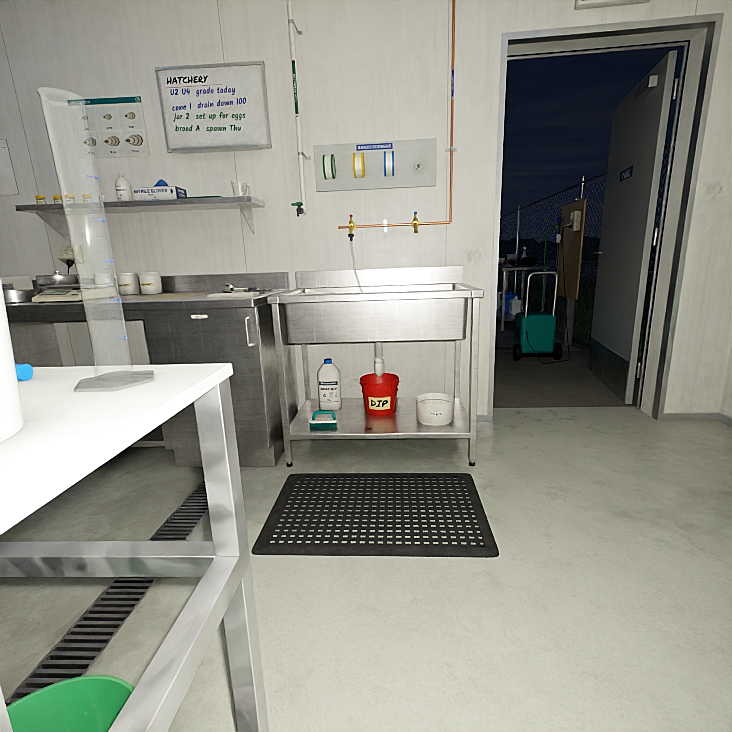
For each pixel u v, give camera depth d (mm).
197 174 2447
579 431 2498
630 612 1239
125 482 2097
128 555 675
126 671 1117
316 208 2451
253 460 2197
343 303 2004
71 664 1146
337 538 1593
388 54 2245
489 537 1573
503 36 2191
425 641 1165
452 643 1156
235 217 2491
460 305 1974
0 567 692
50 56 2350
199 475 2136
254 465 2204
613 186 3260
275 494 1931
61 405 458
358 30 2227
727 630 1176
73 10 2290
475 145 2322
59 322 2715
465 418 2274
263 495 1927
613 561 1442
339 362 2665
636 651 1120
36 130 2445
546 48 2309
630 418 2668
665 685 1033
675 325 2483
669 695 1010
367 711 993
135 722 428
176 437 2114
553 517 1690
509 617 1232
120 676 1104
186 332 1980
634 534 1576
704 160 2275
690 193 2313
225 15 2249
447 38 2212
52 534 1708
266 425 2069
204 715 1000
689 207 2329
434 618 1237
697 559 1442
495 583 1360
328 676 1078
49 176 2502
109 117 2399
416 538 1577
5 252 2627
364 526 1659
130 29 2293
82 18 2296
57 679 1106
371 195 2416
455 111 2289
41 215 2386
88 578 1456
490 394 2650
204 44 2287
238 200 2237
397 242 2469
